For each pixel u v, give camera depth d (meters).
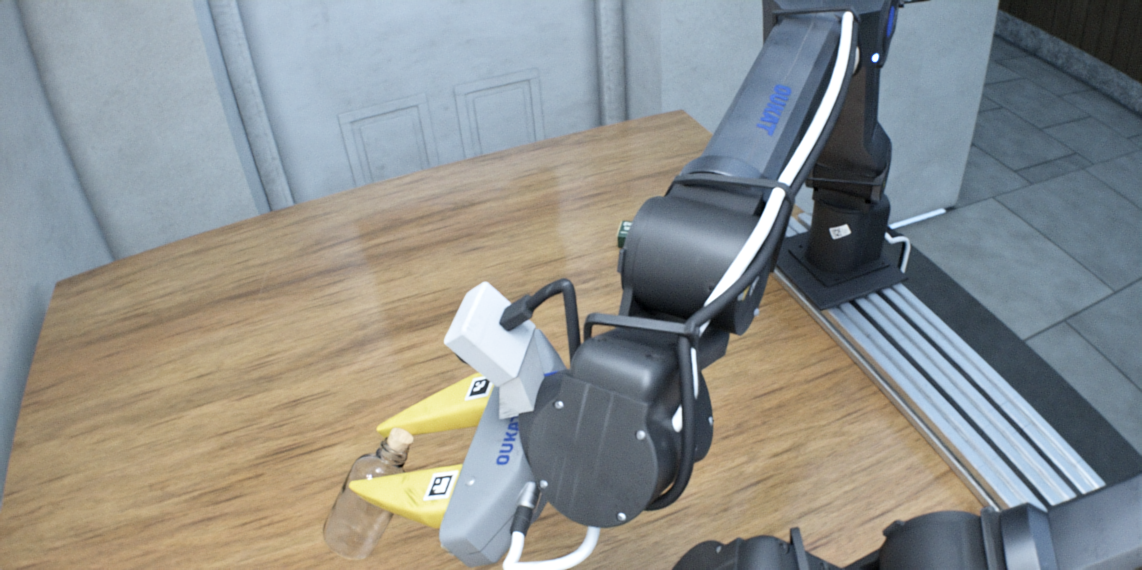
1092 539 0.231
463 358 0.341
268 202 1.656
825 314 0.782
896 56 1.857
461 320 0.339
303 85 1.572
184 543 0.613
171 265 0.967
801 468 0.655
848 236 0.771
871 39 0.441
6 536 0.603
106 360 0.816
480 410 0.433
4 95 0.915
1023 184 2.471
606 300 0.854
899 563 0.275
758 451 0.674
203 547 0.610
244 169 1.398
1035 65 3.401
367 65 1.606
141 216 1.337
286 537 0.620
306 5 1.466
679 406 0.314
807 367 0.754
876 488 0.631
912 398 0.672
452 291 0.882
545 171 1.091
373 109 1.673
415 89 1.689
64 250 1.094
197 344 0.831
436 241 0.966
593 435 0.291
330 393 0.760
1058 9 3.224
